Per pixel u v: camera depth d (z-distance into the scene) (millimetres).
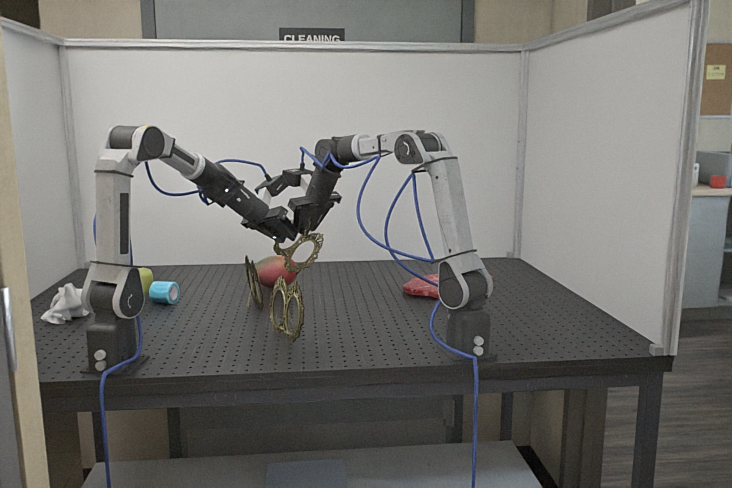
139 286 1147
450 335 1218
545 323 1402
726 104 4375
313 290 1679
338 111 1934
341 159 1390
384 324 1396
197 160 1299
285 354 1218
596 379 1215
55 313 1411
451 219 1190
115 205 1110
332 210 1989
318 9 2006
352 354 1218
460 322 1184
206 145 1912
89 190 1901
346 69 1914
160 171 1912
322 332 1344
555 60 1745
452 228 1190
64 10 1945
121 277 1120
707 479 2335
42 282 1662
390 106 1948
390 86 1937
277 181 1468
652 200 1275
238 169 1935
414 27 2045
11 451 743
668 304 1191
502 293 1644
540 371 1188
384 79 1931
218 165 1371
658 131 1248
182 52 1856
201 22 1979
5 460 701
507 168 2023
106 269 1128
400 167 1986
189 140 1904
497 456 2054
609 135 1447
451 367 1167
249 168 1938
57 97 1791
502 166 2020
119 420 2206
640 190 1319
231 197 1392
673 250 1172
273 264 1657
